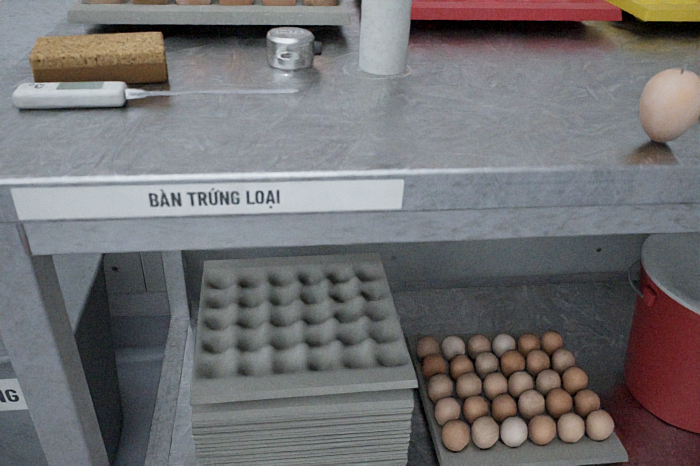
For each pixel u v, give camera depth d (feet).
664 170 1.489
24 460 3.336
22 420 3.144
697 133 1.648
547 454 3.186
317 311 3.131
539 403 3.335
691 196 1.541
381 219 1.552
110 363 3.897
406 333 4.043
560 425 3.257
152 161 1.404
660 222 1.659
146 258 4.389
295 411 2.724
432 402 3.472
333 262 3.428
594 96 1.855
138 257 4.377
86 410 1.891
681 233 3.569
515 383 3.471
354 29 2.374
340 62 2.037
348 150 1.487
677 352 3.216
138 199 1.369
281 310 3.109
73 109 1.635
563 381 3.555
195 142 1.494
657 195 1.527
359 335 3.000
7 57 3.560
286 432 2.786
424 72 1.983
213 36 2.232
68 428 1.831
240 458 2.851
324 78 1.903
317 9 2.256
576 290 4.488
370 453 2.940
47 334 1.631
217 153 1.449
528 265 4.825
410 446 3.304
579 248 4.790
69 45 1.781
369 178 1.409
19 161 1.381
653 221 1.654
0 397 3.025
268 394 2.644
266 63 2.002
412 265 4.695
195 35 2.234
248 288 3.238
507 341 3.723
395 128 1.606
